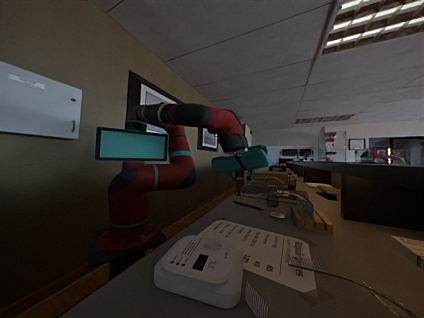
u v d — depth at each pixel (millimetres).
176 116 417
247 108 2998
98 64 1047
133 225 531
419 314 163
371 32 1233
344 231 354
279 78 1880
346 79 1869
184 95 1986
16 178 730
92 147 1023
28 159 764
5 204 702
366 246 293
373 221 401
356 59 1502
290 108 2944
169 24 1157
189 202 2143
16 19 721
